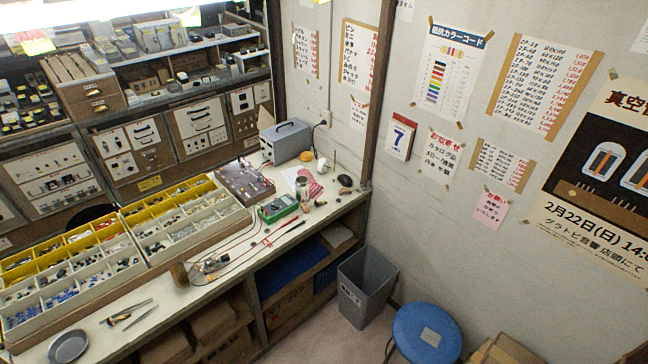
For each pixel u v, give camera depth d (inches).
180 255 48.68
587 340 43.86
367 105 55.96
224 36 105.11
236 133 114.50
